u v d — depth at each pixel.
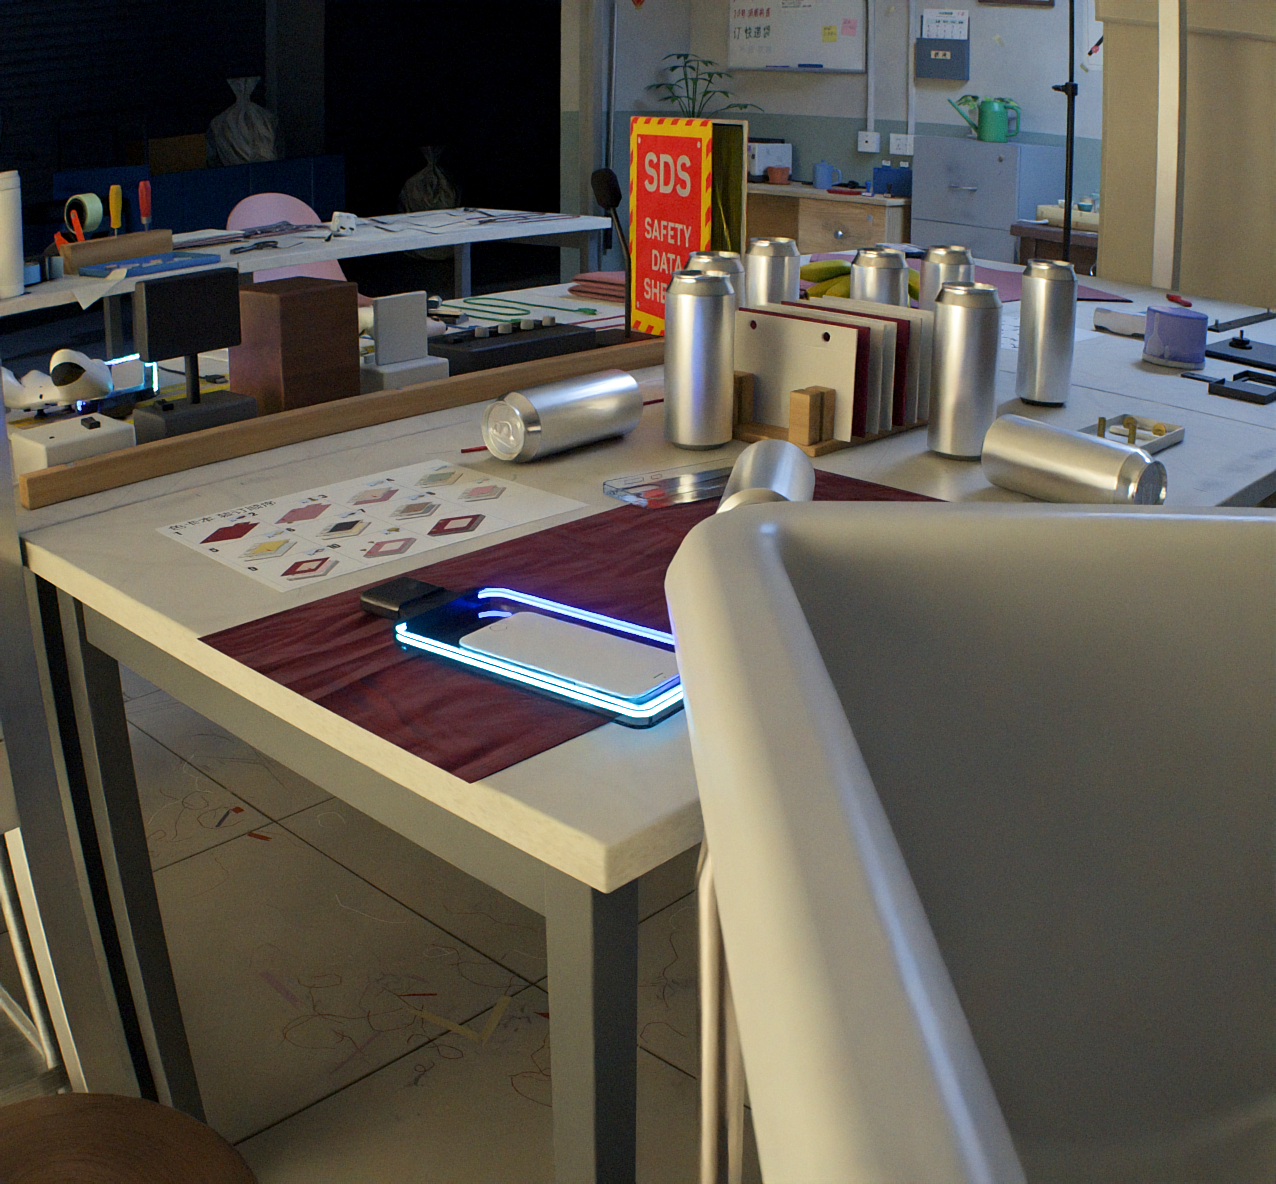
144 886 1.203
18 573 1.073
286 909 1.922
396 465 1.271
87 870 1.246
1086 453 1.115
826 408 1.311
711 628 0.494
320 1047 1.632
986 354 1.260
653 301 1.903
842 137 5.544
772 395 1.373
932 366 1.293
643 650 0.840
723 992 0.471
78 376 1.412
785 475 1.004
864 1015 0.282
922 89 5.212
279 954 1.816
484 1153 1.464
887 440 1.374
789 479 1.000
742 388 1.371
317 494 1.182
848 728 0.425
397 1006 1.720
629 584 0.972
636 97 5.789
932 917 0.679
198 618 0.909
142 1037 1.277
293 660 0.842
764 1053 0.293
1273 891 0.687
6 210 2.513
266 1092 1.543
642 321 1.947
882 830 0.361
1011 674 0.632
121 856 1.177
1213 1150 0.735
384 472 1.247
